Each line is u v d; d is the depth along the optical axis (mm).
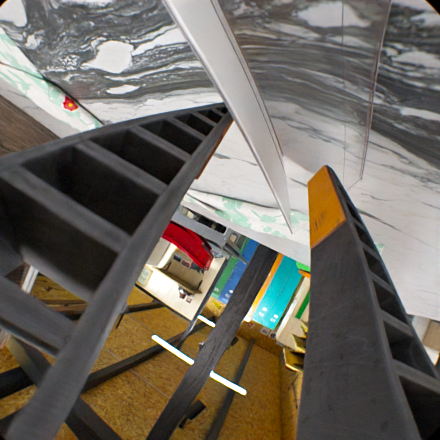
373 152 117
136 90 188
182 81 148
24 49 196
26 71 244
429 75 63
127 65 153
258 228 440
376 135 104
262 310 5128
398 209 150
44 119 557
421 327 3399
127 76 169
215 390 2613
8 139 590
